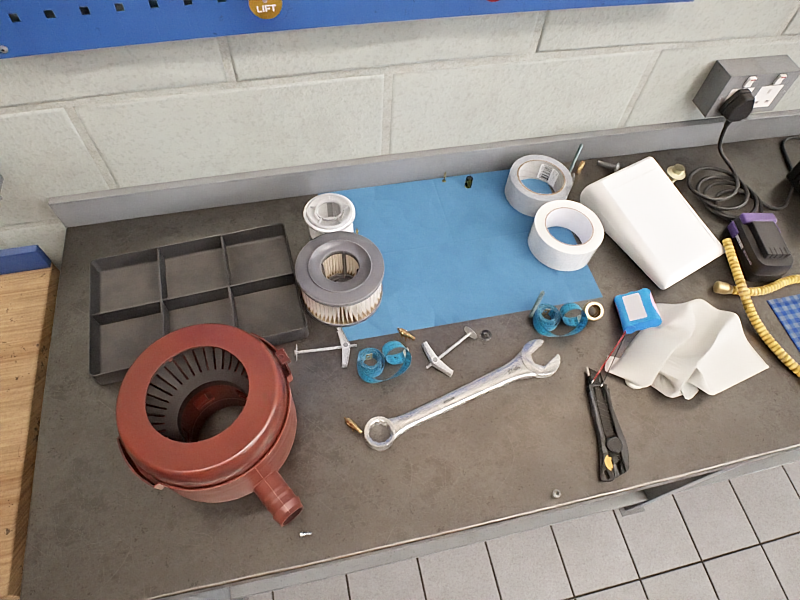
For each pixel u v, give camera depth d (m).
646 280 0.870
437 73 0.795
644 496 1.401
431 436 0.716
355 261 0.799
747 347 0.810
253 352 0.587
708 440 0.729
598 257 0.890
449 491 0.679
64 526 0.634
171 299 0.773
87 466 0.673
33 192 0.815
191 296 0.781
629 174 0.891
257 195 0.906
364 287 0.752
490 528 1.343
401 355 0.775
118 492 0.658
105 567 0.613
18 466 0.743
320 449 0.700
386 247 0.880
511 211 0.935
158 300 0.770
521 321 0.817
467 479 0.688
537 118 0.917
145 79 0.700
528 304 0.834
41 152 0.758
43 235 0.897
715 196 0.972
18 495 0.723
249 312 0.800
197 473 0.519
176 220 0.890
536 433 0.725
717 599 1.416
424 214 0.922
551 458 0.707
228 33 0.642
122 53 0.663
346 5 0.644
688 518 1.527
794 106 1.034
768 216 0.878
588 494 0.684
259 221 0.897
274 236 0.875
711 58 0.882
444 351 0.784
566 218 0.901
